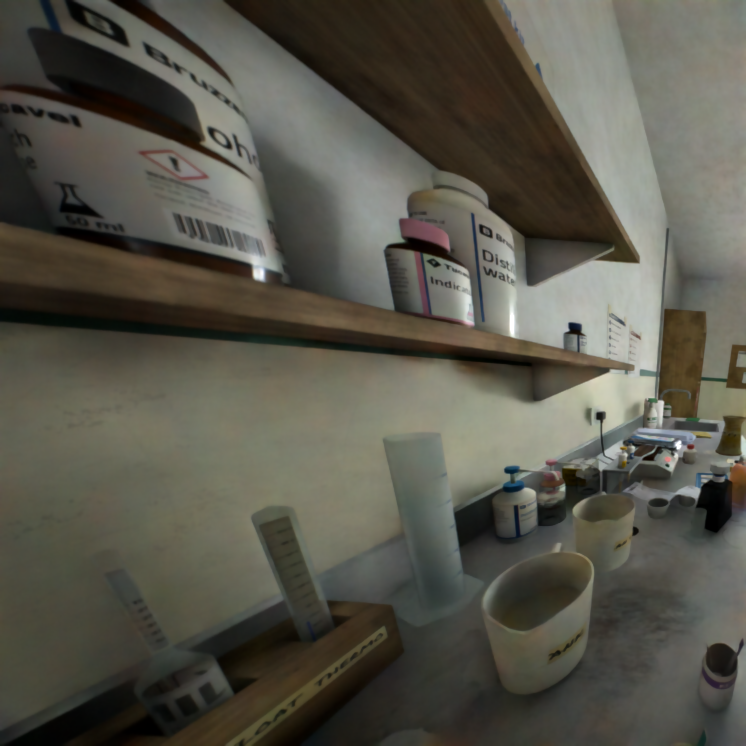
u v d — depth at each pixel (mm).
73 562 166
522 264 506
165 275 88
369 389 301
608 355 970
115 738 155
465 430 429
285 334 197
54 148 84
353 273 276
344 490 290
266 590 245
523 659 216
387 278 304
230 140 138
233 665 194
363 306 138
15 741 150
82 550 168
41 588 159
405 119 272
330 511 281
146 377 181
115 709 176
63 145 85
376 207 287
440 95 245
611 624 315
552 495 510
